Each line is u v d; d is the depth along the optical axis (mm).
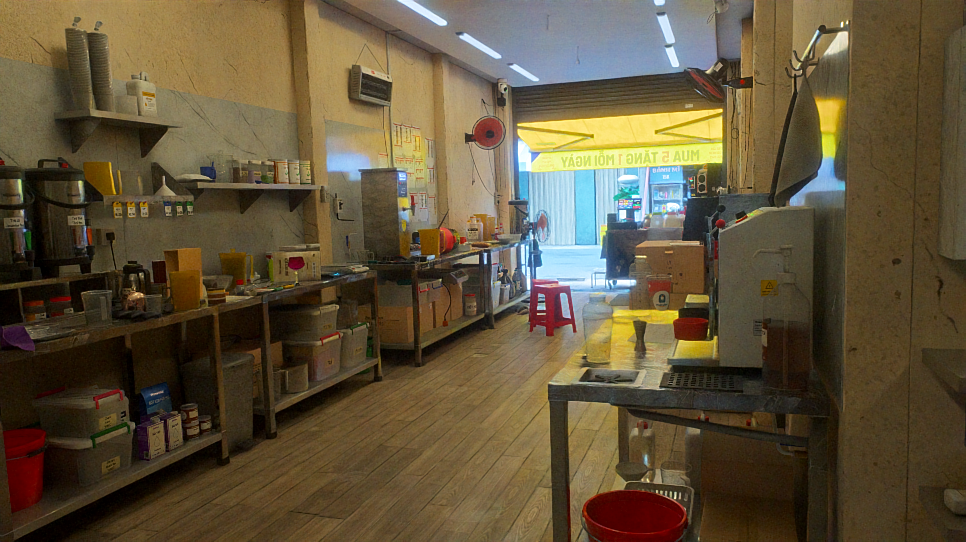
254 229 4687
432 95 7544
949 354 1378
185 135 4091
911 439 1466
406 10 5540
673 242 4907
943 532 1306
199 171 4199
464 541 2629
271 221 4862
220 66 4381
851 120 1437
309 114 5121
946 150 1353
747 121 6584
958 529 1278
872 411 1483
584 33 6510
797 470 2477
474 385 4861
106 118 3332
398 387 4877
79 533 2814
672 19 6113
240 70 4560
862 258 1458
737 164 8688
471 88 8704
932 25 1376
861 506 1510
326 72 5540
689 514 2233
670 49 7233
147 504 3067
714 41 7052
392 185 5724
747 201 2427
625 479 2587
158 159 3897
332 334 4535
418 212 7185
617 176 18086
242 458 3590
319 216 5224
